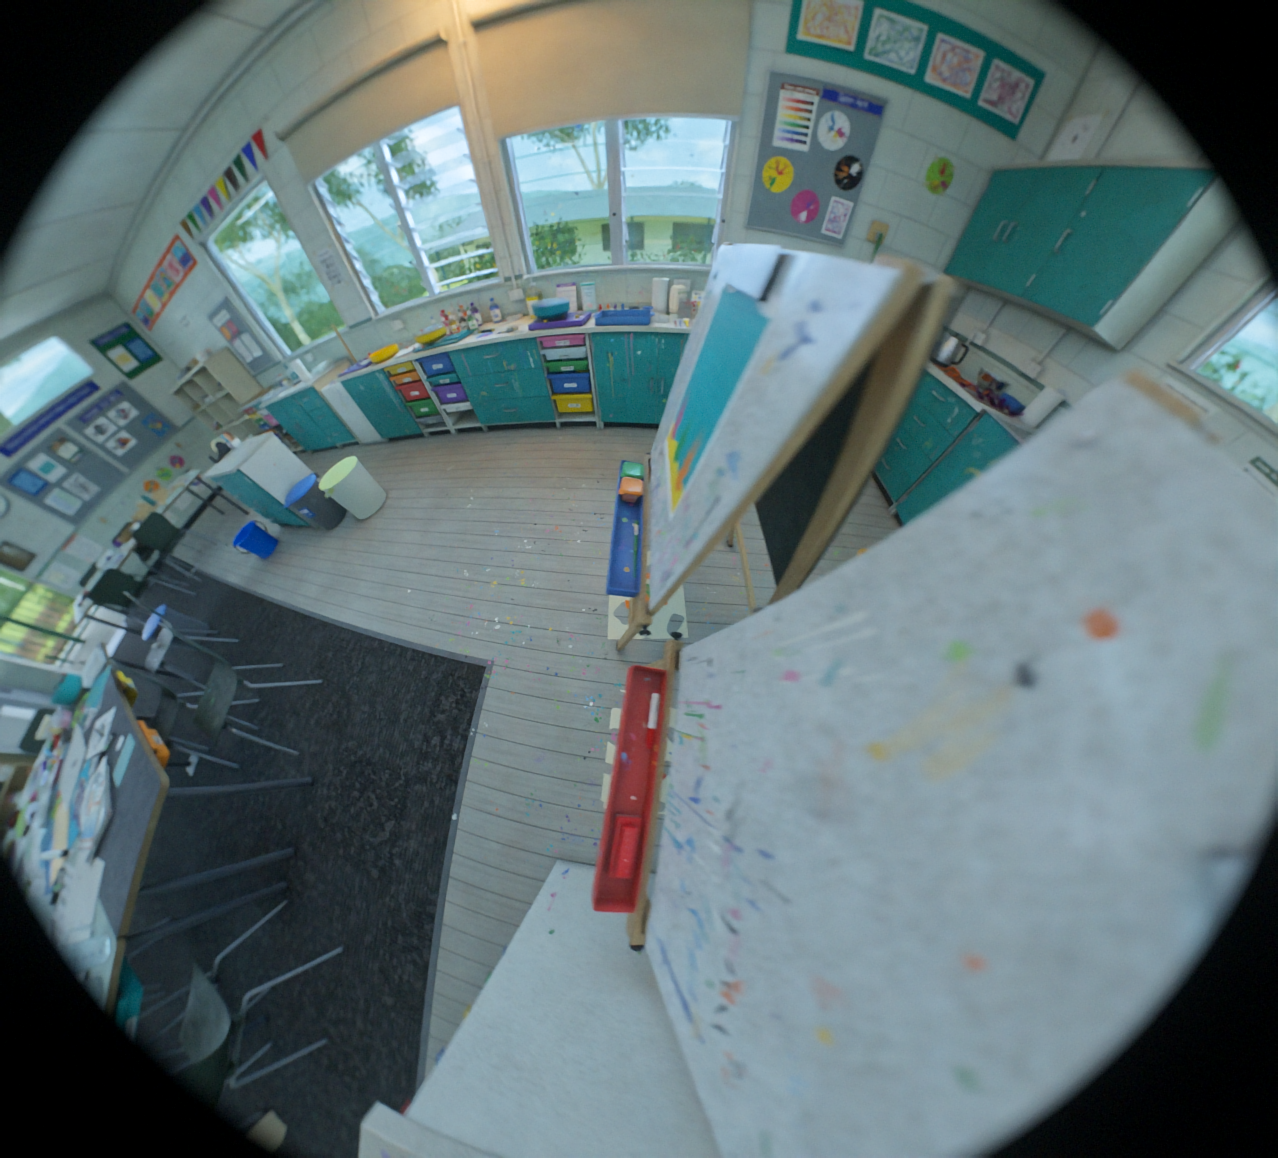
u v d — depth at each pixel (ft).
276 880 1.435
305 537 5.001
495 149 2.460
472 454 6.208
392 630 3.756
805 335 0.599
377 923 1.507
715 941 0.545
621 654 3.610
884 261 0.340
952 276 2.846
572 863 2.208
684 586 4.140
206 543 5.218
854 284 0.413
